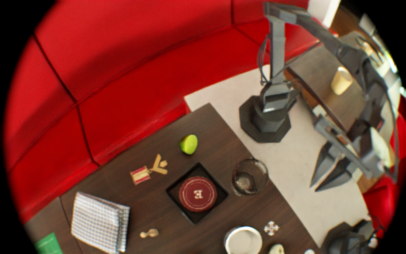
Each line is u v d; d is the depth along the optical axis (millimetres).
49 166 875
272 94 555
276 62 490
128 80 1119
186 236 460
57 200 482
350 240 408
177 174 532
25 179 820
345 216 527
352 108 629
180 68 1141
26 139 869
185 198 481
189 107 730
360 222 497
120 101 1052
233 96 744
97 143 939
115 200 497
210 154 556
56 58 732
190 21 1131
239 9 1243
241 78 785
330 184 256
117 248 399
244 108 710
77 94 1015
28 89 690
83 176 937
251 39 1301
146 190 512
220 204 496
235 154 555
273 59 482
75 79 930
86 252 416
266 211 484
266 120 606
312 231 520
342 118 607
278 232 456
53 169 867
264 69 811
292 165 625
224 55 1196
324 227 521
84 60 885
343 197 561
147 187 516
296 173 612
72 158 900
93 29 777
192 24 1160
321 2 1455
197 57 1185
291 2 1406
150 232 419
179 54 1199
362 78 180
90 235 388
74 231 385
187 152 525
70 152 915
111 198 499
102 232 399
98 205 418
